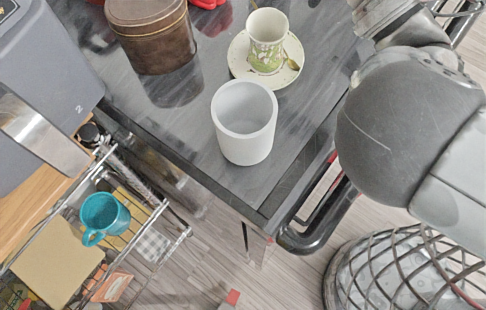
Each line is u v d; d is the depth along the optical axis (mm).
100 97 509
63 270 868
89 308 1096
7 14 344
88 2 611
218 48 579
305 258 1372
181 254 1387
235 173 518
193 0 566
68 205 871
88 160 437
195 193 647
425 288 1159
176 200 1040
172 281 1359
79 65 444
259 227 494
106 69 572
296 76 544
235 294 1264
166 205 949
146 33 480
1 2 337
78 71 447
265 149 481
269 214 497
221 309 1204
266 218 499
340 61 567
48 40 386
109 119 586
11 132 345
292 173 513
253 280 1354
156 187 1127
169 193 999
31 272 869
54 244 887
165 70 561
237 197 507
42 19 368
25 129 349
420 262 1183
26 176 475
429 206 171
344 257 1172
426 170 168
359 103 183
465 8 664
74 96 463
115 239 1141
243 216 501
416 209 178
